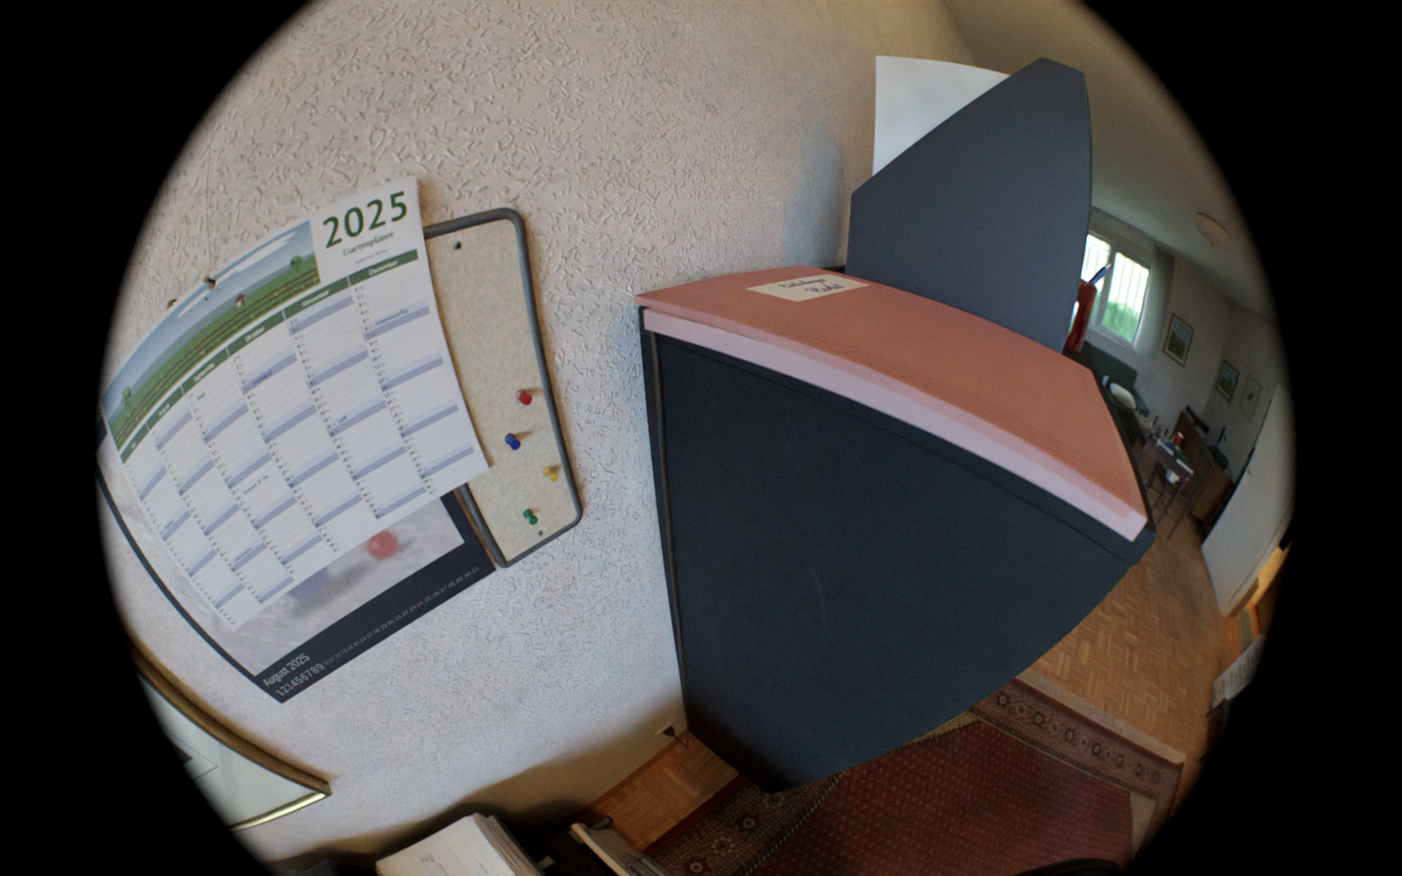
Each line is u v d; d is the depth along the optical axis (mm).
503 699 396
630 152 235
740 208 343
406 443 207
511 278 220
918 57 433
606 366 322
